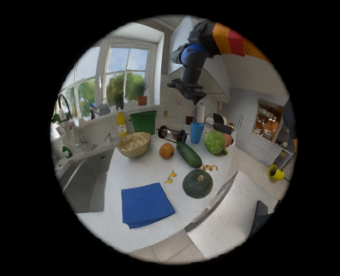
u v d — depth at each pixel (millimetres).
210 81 383
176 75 386
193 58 55
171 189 118
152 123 362
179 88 137
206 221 58
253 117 847
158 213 57
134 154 161
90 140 196
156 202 79
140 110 425
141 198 80
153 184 117
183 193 108
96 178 168
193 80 115
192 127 278
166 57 254
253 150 1007
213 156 220
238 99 1133
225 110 1811
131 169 156
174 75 387
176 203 85
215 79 302
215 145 187
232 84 945
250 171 656
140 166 175
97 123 218
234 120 1589
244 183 118
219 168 162
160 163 196
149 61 317
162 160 209
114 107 399
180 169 176
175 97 548
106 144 264
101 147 226
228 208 68
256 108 641
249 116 982
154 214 54
